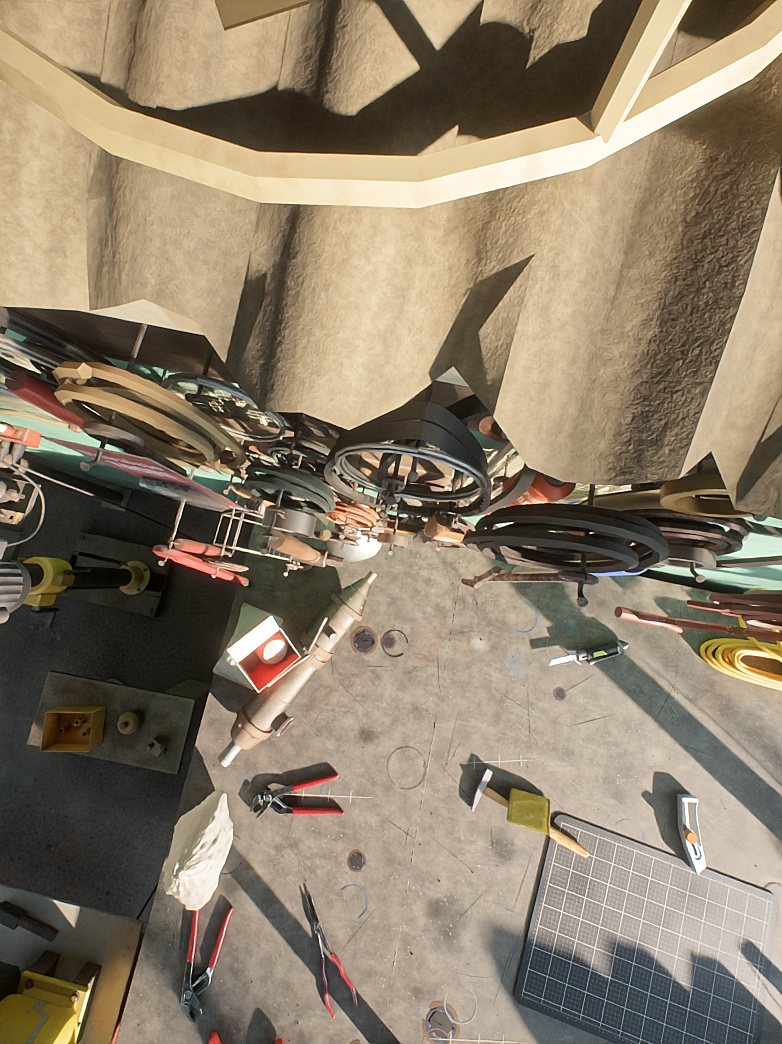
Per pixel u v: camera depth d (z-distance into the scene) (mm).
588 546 272
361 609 1157
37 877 1942
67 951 1135
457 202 168
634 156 162
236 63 165
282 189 145
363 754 1160
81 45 172
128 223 170
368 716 1178
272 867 1111
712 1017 1040
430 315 176
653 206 164
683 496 301
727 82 134
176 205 166
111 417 319
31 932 1144
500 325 166
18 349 341
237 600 1241
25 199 174
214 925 1088
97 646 2132
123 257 176
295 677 1104
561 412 172
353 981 1063
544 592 1238
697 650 1204
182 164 146
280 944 1079
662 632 1215
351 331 167
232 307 182
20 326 337
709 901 1086
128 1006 1056
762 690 1183
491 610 1230
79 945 1137
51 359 356
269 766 1157
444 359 181
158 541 2230
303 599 1240
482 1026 1043
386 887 1100
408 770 1152
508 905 1091
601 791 1139
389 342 173
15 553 1494
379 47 153
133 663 2116
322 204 148
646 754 1155
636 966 1061
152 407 327
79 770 2026
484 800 1137
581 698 1183
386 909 1091
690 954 1065
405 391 186
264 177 142
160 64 158
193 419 340
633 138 139
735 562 680
